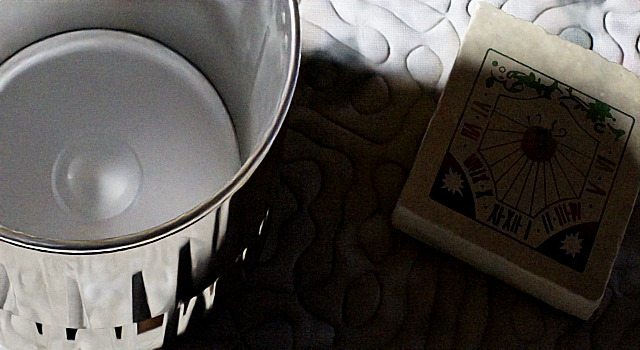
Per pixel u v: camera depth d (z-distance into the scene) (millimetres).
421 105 338
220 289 294
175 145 324
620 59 349
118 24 326
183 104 328
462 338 317
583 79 332
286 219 323
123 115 325
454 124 324
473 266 322
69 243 244
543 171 322
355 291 318
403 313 318
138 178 319
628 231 331
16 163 318
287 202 325
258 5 284
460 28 347
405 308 318
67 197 315
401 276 321
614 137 327
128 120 325
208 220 254
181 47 325
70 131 322
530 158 323
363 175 329
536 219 317
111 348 292
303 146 331
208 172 322
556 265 313
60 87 326
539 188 320
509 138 324
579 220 318
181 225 248
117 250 247
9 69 325
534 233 315
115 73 329
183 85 330
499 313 320
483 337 317
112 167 317
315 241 322
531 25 336
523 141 324
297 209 324
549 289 314
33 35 322
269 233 321
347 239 323
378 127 334
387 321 316
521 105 327
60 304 268
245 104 308
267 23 281
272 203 300
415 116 337
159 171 321
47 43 326
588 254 315
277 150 268
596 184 322
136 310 275
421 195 316
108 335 284
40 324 280
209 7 305
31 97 324
